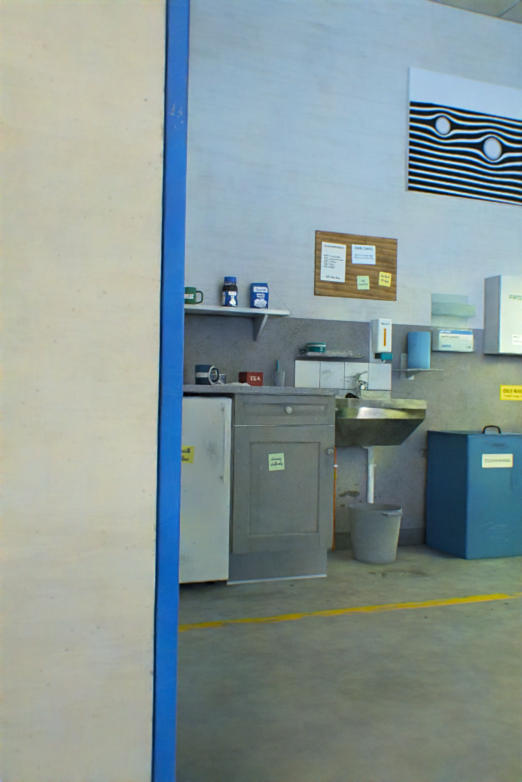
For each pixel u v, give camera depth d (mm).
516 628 2718
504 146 4406
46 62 418
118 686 434
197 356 3750
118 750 434
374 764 1693
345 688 2130
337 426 3790
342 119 4045
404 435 3877
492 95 4373
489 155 4367
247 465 3232
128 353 436
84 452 427
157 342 442
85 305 427
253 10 3854
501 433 3975
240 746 1767
